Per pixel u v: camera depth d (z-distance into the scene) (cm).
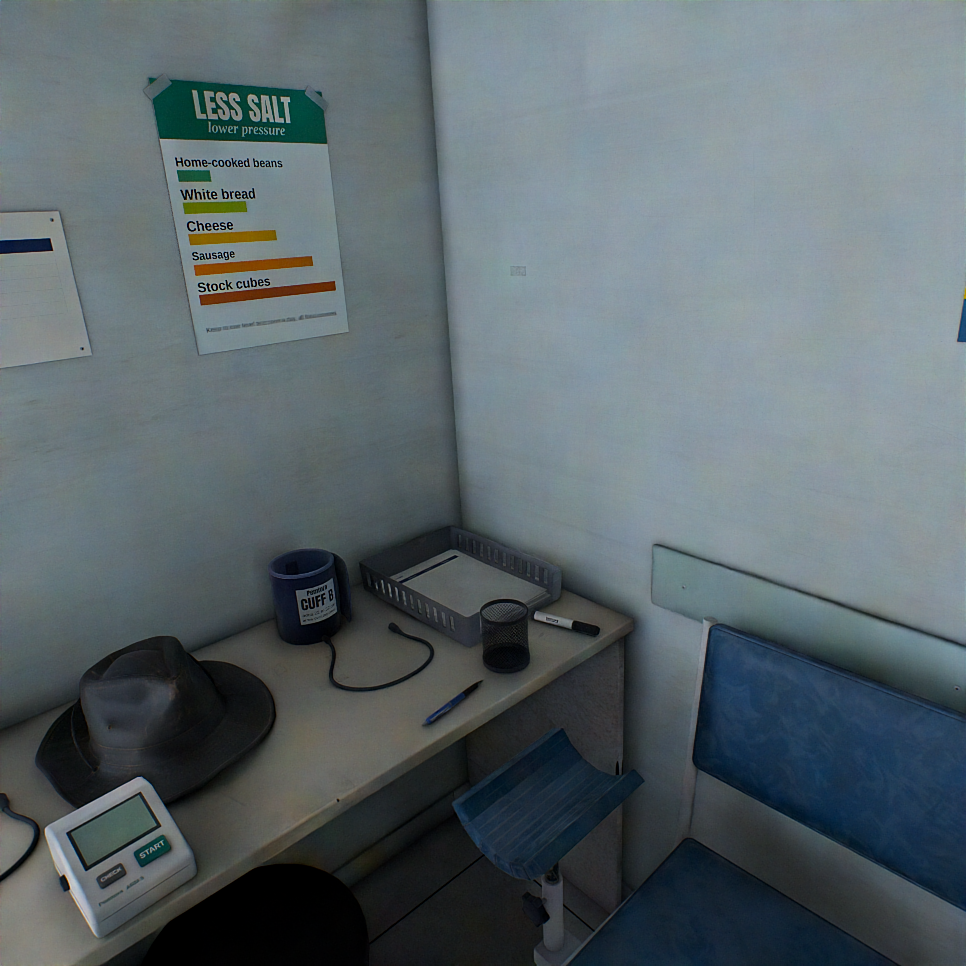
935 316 88.2
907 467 95.0
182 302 119.8
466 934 159.9
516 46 124.8
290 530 142.5
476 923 162.2
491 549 157.7
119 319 114.0
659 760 143.9
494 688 118.1
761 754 107.9
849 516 102.5
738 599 118.4
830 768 100.7
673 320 115.6
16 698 115.7
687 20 101.5
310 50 125.2
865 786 97.5
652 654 137.8
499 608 139.4
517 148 130.5
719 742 112.7
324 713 114.3
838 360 98.1
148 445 121.0
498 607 139.8
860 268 93.1
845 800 99.7
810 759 102.6
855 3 86.0
